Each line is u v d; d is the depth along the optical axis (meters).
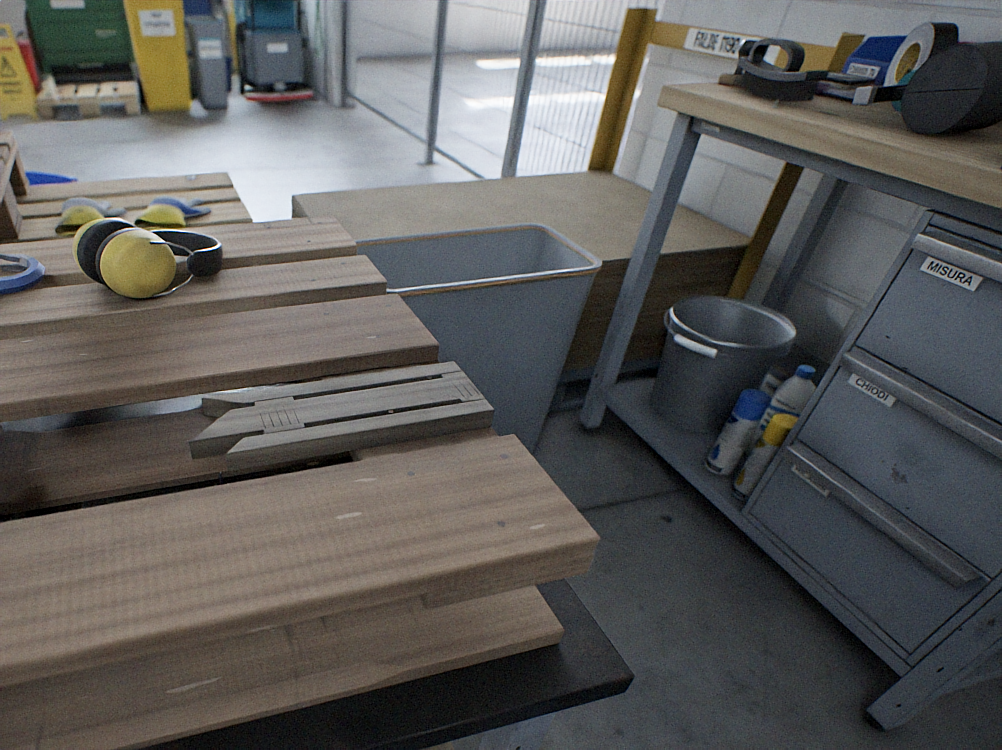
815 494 1.203
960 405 0.948
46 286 0.863
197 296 0.805
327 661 0.539
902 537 1.035
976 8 1.280
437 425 0.606
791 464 1.240
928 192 0.944
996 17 1.253
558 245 1.391
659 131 2.123
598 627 0.593
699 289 1.796
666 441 1.583
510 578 0.484
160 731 0.499
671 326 1.546
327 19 5.289
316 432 0.583
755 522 1.348
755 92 1.230
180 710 0.506
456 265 1.452
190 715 0.506
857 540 1.140
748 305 1.590
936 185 0.896
